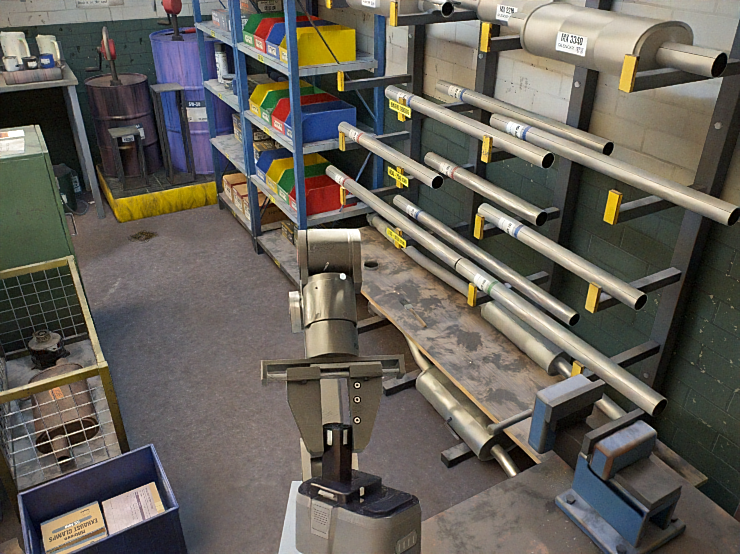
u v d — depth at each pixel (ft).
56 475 6.807
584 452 3.240
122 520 6.483
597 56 4.479
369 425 2.061
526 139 5.904
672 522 3.345
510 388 6.742
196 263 11.829
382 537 1.827
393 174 7.246
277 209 12.411
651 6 5.274
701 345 5.660
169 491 6.313
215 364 9.218
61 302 8.824
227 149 12.536
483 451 7.392
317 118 9.197
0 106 13.338
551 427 3.524
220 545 6.601
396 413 8.363
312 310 2.176
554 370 6.914
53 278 8.508
